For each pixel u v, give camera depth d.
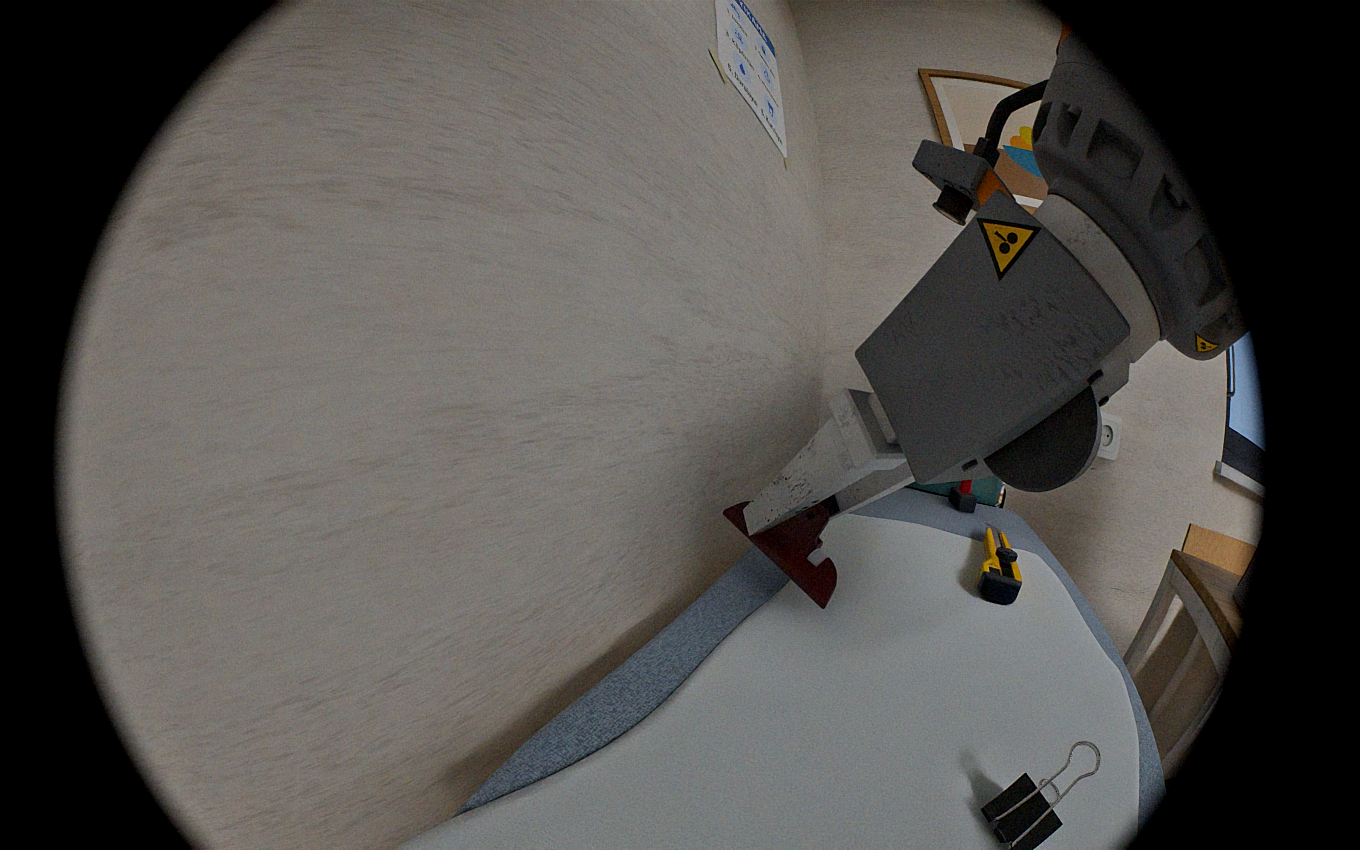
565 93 0.111
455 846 0.055
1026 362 0.059
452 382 0.117
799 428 0.545
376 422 0.096
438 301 0.105
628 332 0.190
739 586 0.226
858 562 0.250
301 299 0.065
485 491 0.138
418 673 0.116
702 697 0.134
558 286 0.146
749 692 0.136
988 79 0.199
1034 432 0.069
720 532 0.346
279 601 0.069
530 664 0.170
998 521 0.316
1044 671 0.100
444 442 0.119
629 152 0.156
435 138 0.079
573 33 0.094
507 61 0.081
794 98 0.384
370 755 0.091
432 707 0.121
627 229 0.172
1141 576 0.239
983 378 0.073
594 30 0.101
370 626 0.099
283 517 0.072
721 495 0.331
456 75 0.069
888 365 0.107
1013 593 0.158
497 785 0.084
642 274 0.190
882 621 0.177
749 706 0.128
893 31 0.269
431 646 0.121
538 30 0.080
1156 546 0.212
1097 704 0.057
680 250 0.214
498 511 0.144
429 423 0.113
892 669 0.137
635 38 0.124
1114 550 0.301
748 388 0.342
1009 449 0.078
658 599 0.270
